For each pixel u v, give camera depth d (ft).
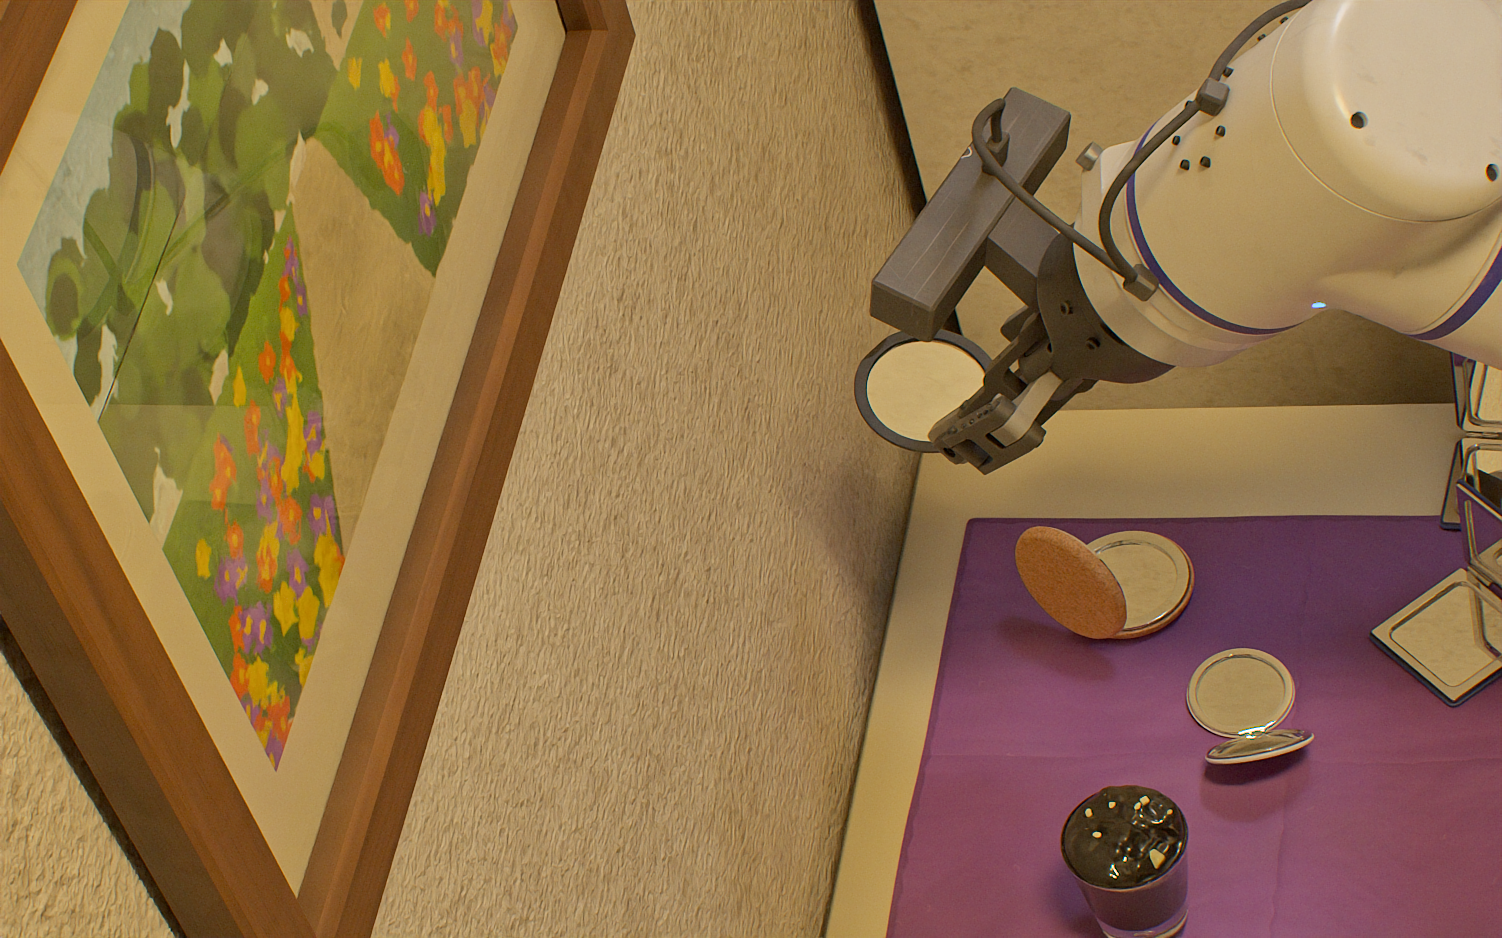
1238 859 5.581
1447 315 4.360
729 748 5.346
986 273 6.387
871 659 6.153
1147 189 4.467
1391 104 4.124
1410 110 4.132
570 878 4.660
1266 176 4.232
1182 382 6.499
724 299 5.337
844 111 6.006
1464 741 5.608
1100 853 5.337
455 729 4.270
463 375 4.194
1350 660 5.775
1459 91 4.166
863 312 6.117
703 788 5.219
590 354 4.750
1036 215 4.883
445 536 4.037
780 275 5.627
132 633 3.241
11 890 3.217
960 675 5.977
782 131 5.644
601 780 4.781
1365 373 6.374
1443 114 4.147
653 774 4.995
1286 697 5.740
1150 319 4.572
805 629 5.752
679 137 5.130
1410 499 5.968
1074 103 6.013
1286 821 5.600
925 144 6.167
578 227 4.463
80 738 3.283
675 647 5.096
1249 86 4.254
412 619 3.957
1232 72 4.333
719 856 5.293
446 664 4.022
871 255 6.172
